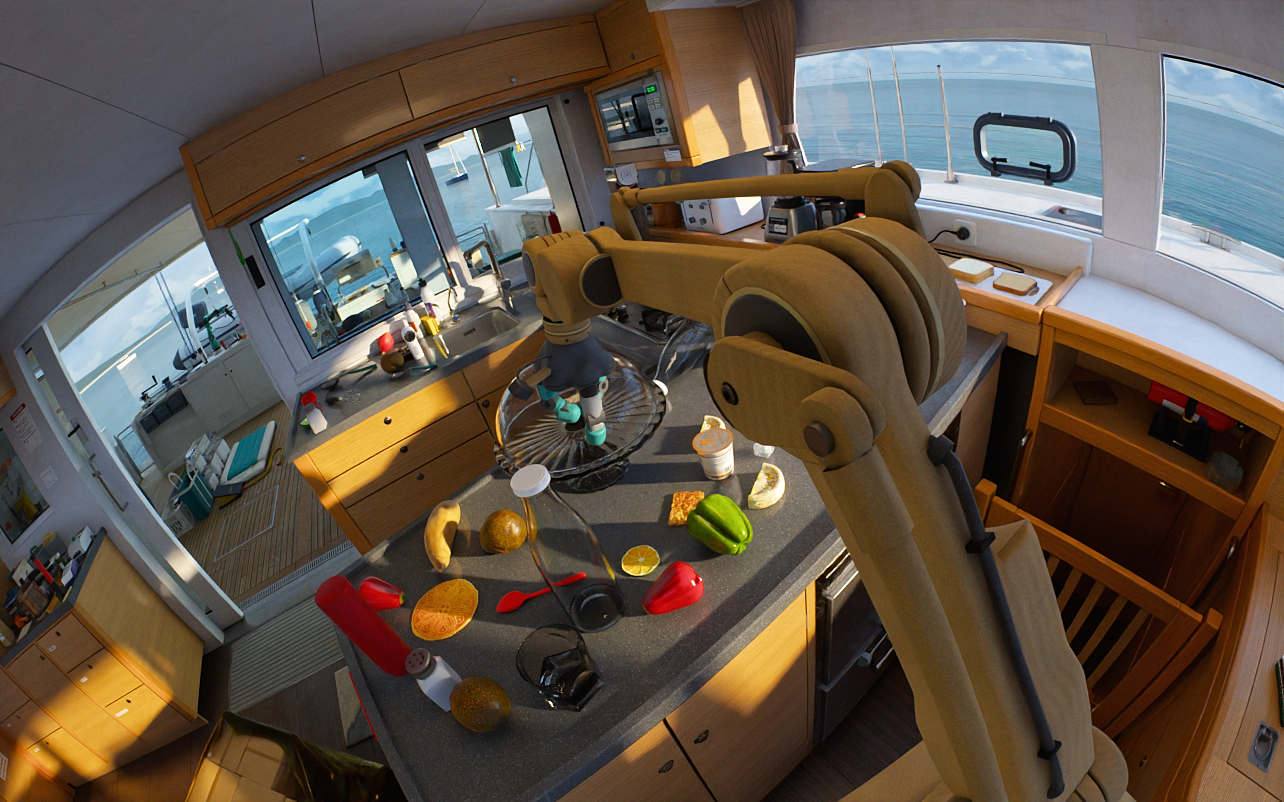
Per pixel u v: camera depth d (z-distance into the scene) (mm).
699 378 1171
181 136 949
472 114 1689
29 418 1064
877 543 144
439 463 1725
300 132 1259
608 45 1645
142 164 916
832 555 692
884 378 188
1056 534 860
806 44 1428
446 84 1455
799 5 1339
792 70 1466
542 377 620
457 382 1657
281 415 4520
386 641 594
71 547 1234
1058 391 1066
